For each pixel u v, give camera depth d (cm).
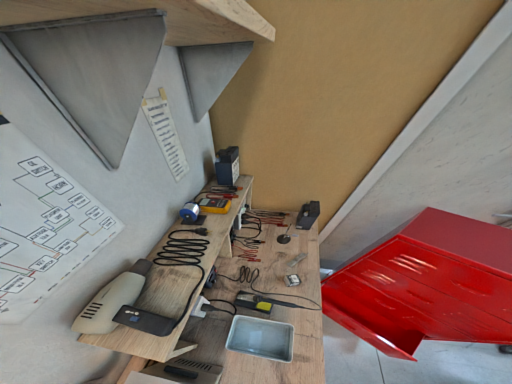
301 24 37.6
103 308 27.4
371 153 59.3
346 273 99.7
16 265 20.4
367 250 88.1
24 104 18.1
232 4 16.5
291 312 53.7
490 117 48.3
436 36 36.0
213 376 34.3
